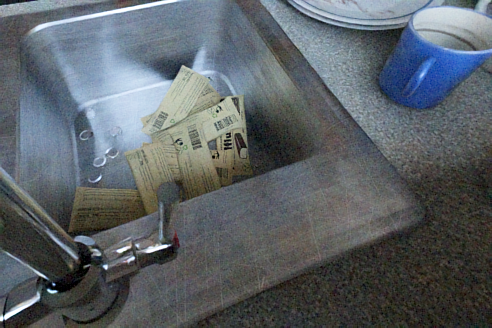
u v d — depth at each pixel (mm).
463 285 310
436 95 404
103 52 600
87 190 490
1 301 243
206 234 325
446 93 404
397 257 318
